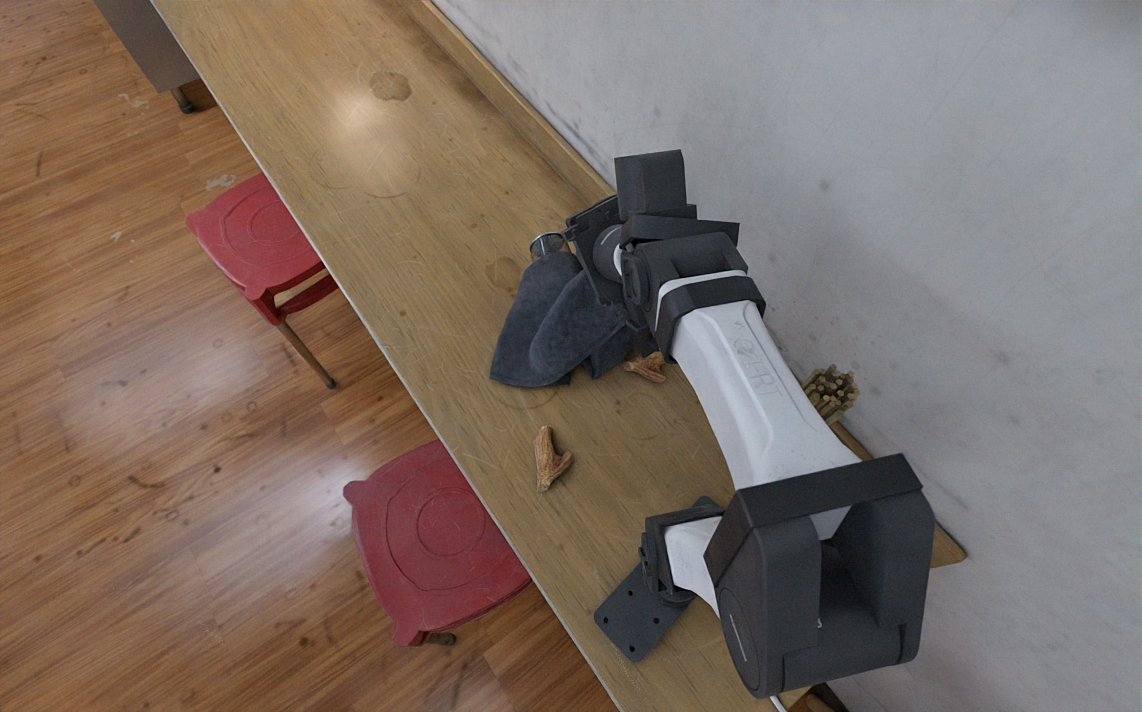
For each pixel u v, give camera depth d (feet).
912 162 1.549
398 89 3.430
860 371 2.142
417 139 3.261
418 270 2.878
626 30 2.207
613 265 1.823
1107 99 1.148
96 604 4.456
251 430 5.097
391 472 3.428
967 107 1.366
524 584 3.244
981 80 1.312
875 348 2.019
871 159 1.644
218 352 5.415
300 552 4.668
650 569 1.949
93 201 6.133
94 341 5.424
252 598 4.509
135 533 4.691
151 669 4.279
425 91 3.430
